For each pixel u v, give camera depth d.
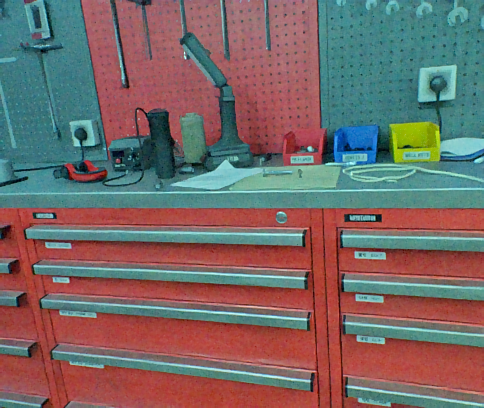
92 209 1.008
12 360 1.225
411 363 0.881
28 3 1.392
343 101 1.214
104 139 1.473
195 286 0.984
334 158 1.073
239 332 0.982
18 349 1.162
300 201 0.852
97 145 1.487
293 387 0.943
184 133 1.193
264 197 0.872
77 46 1.407
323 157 1.137
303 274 0.881
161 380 1.088
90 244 1.038
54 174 1.127
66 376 1.181
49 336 1.159
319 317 0.913
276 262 0.908
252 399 1.022
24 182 1.196
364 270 0.856
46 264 1.064
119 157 1.241
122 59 1.373
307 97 1.239
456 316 0.829
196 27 1.278
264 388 1.003
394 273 0.846
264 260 0.915
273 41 1.225
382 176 0.902
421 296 0.838
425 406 0.864
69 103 1.473
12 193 1.060
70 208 1.026
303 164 1.098
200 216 0.931
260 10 1.214
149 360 1.048
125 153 1.231
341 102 1.216
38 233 1.035
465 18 1.059
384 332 0.847
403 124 1.155
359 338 0.899
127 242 1.005
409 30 1.122
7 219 1.091
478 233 0.772
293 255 0.892
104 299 1.058
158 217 0.962
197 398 1.070
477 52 1.113
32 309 1.153
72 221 1.035
